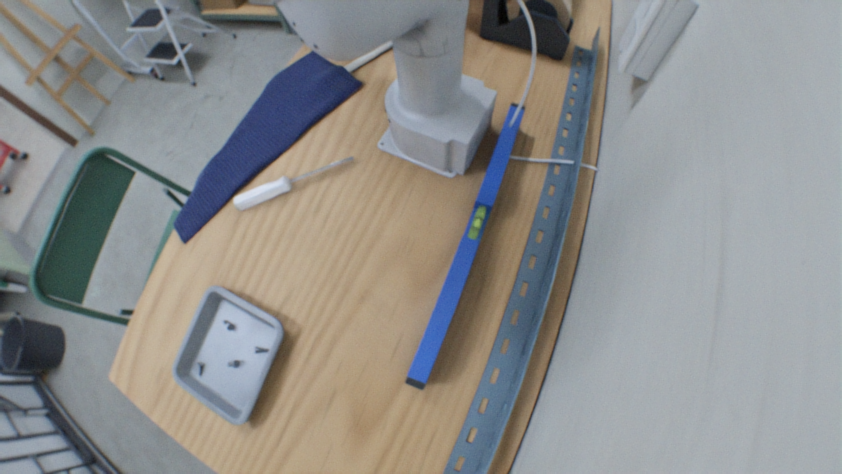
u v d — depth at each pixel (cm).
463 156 39.6
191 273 40.8
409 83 33.5
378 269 40.0
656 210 23.6
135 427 101.2
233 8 168.8
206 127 153.4
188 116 158.0
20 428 71.8
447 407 34.2
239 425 33.7
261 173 45.8
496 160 38.9
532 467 27.3
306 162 46.0
